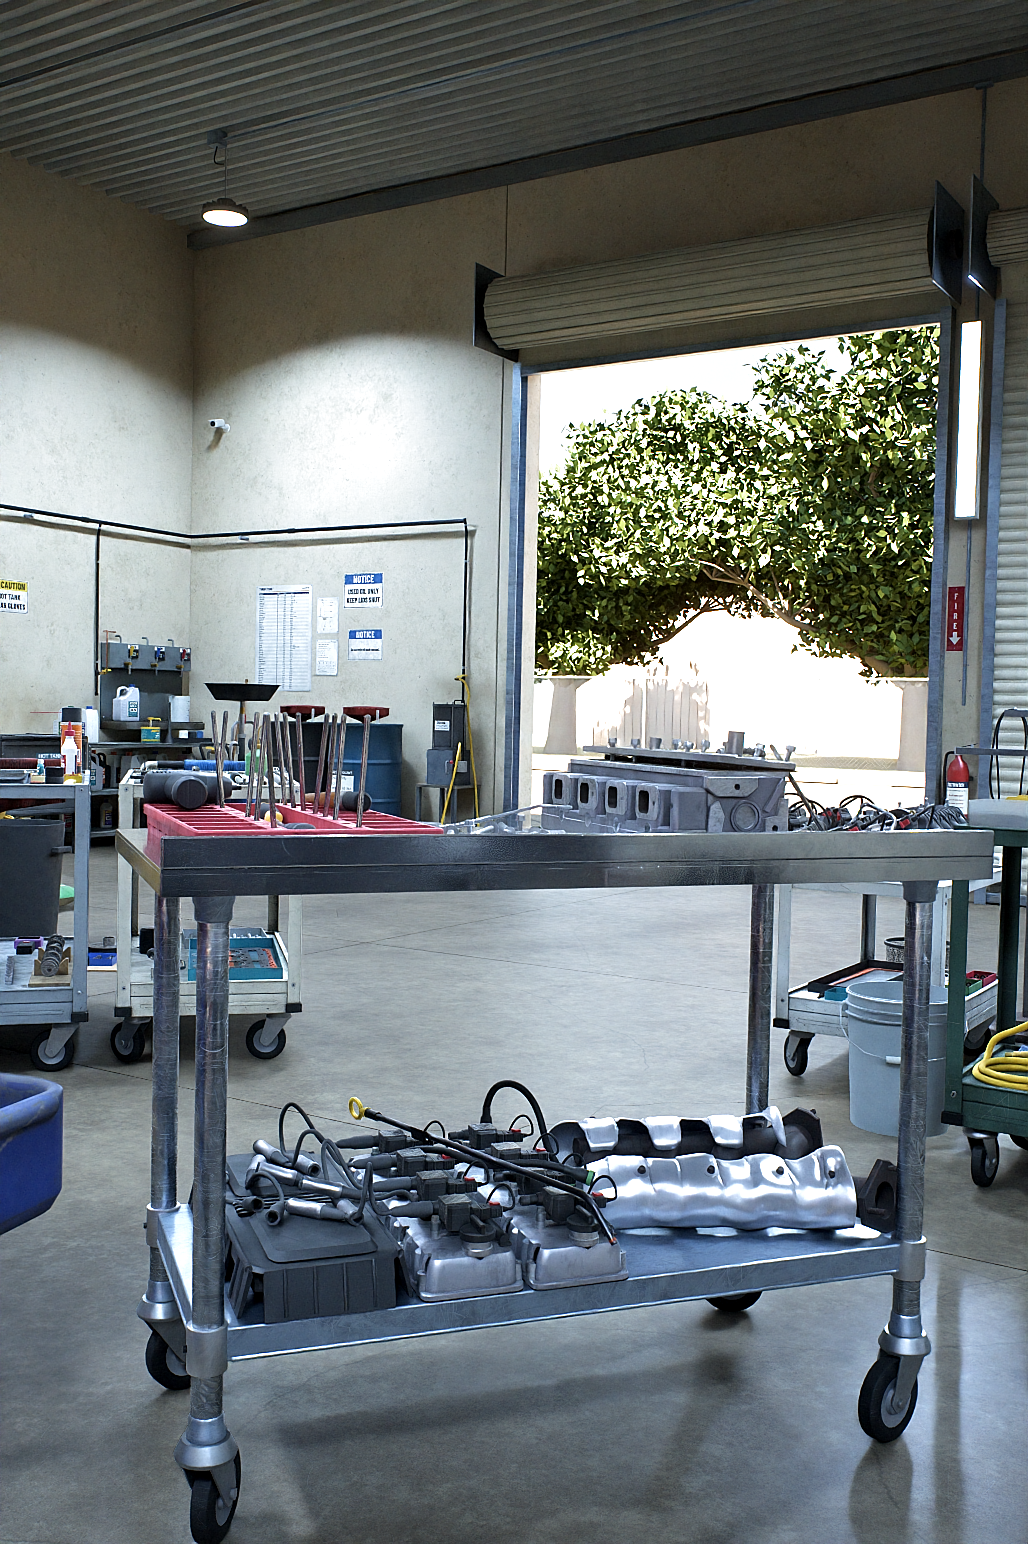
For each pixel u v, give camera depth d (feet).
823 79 30.172
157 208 39.111
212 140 33.512
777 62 29.594
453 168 35.732
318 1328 6.266
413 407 36.825
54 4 27.958
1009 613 28.846
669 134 32.501
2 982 14.437
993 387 28.796
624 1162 7.466
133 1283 9.056
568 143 33.981
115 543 38.765
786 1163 7.539
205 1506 6.091
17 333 35.864
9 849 20.790
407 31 28.462
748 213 31.855
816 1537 6.410
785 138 31.363
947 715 29.741
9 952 16.180
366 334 37.584
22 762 17.158
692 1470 6.957
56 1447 7.038
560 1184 6.853
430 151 34.843
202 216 33.905
